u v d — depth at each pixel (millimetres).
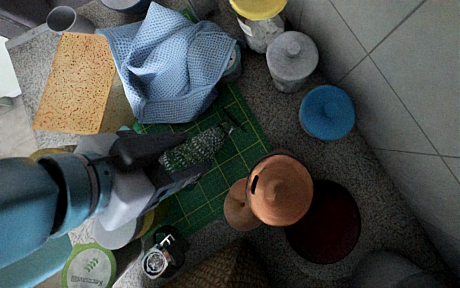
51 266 586
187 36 325
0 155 1222
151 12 328
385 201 328
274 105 359
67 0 884
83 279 256
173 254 291
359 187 332
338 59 284
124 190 156
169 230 312
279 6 256
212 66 303
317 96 265
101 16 395
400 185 312
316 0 255
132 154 166
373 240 317
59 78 299
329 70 333
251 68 373
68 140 348
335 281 306
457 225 229
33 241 118
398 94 204
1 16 708
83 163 147
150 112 335
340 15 225
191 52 309
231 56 311
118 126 318
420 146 216
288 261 311
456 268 285
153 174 187
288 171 167
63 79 299
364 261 299
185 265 311
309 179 169
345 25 226
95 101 292
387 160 309
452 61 136
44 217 119
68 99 294
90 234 320
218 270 235
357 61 242
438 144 189
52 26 355
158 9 330
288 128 351
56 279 1094
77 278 256
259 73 371
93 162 149
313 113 261
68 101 292
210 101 346
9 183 110
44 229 121
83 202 135
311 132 255
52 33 388
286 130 351
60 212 129
